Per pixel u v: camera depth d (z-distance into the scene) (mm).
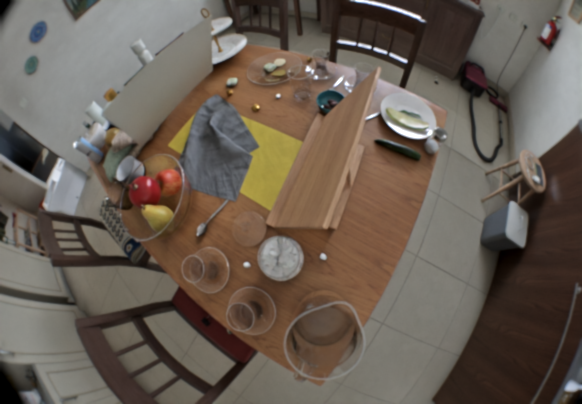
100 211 854
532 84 941
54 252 393
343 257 456
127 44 1326
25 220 1253
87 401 340
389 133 561
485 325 789
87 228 1411
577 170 420
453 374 751
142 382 886
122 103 394
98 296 1158
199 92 713
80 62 963
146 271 1223
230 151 569
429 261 1091
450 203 1199
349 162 285
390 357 912
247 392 894
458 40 1201
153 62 402
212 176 562
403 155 532
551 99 675
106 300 1145
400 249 448
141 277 1208
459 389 608
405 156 531
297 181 485
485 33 1128
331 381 896
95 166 664
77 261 473
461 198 1201
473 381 564
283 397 874
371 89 331
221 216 519
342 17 1697
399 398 787
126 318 465
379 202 493
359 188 511
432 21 1213
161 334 1051
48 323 553
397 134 558
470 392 518
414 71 1677
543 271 535
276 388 901
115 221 845
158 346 473
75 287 1191
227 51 767
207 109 654
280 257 423
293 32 2079
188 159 581
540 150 825
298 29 1951
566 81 448
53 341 481
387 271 434
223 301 442
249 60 754
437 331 924
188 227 517
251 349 631
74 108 1148
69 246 1363
